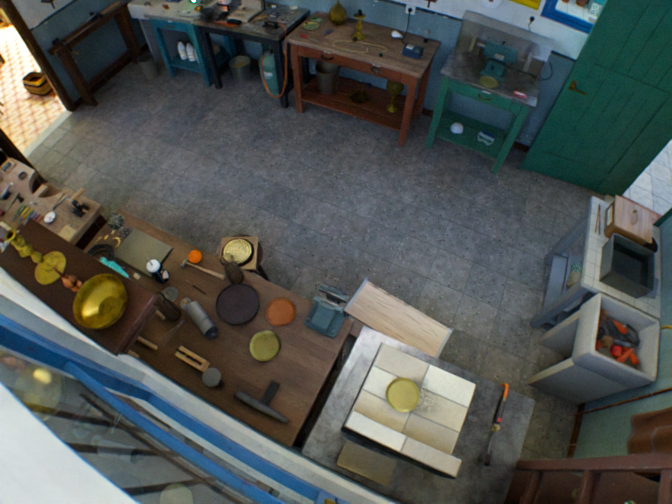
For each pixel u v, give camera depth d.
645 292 1.800
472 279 2.852
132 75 4.241
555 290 2.593
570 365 1.947
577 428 2.231
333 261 2.937
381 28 3.105
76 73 3.526
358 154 3.486
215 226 3.105
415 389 1.580
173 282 1.908
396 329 2.276
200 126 3.712
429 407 1.544
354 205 3.197
